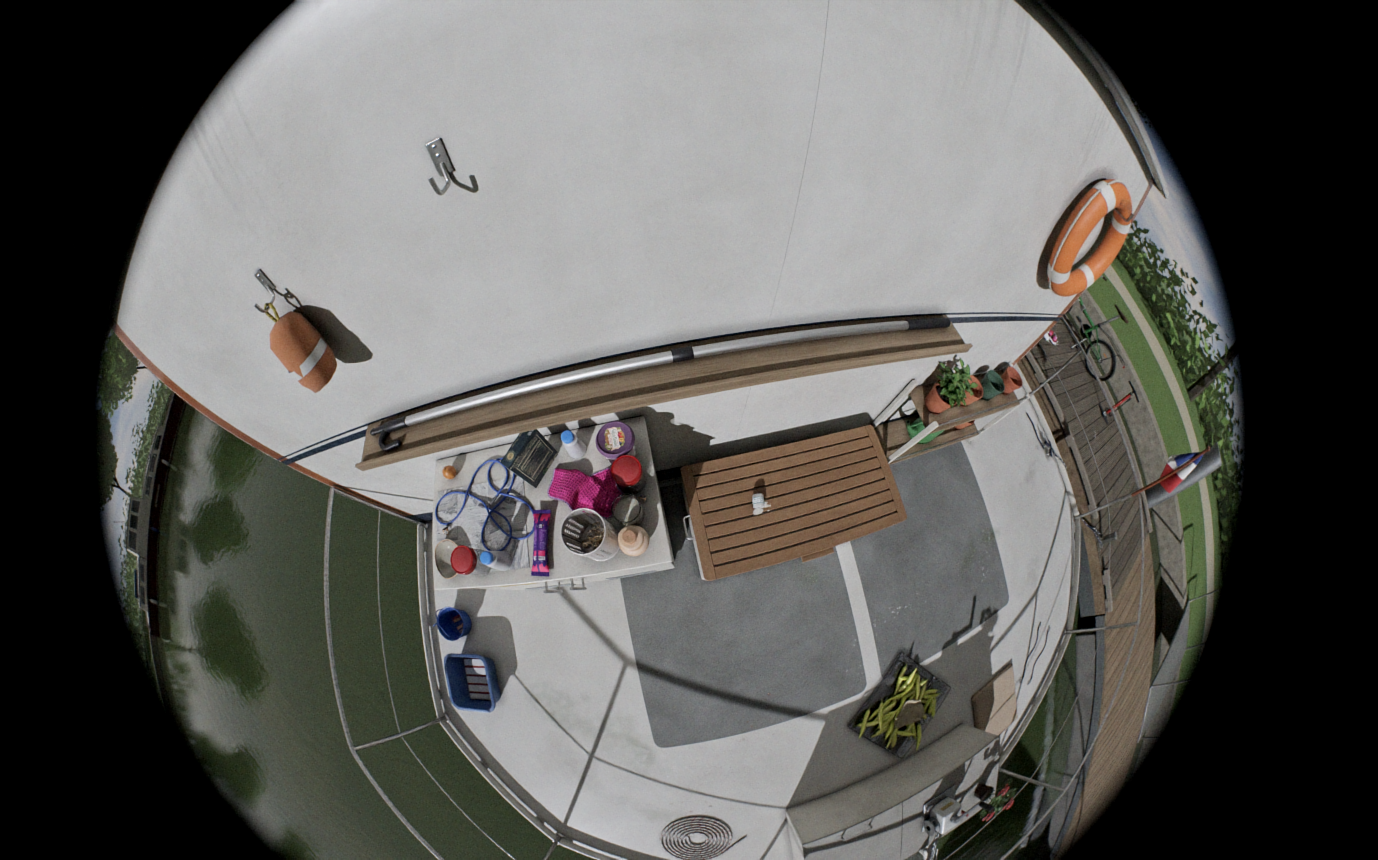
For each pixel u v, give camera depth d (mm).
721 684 1342
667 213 499
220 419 453
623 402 738
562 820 987
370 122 201
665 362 784
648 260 584
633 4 177
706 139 383
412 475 1157
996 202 442
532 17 166
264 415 560
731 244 579
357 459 942
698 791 1086
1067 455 1663
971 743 804
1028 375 2040
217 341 285
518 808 967
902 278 702
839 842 633
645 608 1519
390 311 508
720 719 1264
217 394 384
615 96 302
